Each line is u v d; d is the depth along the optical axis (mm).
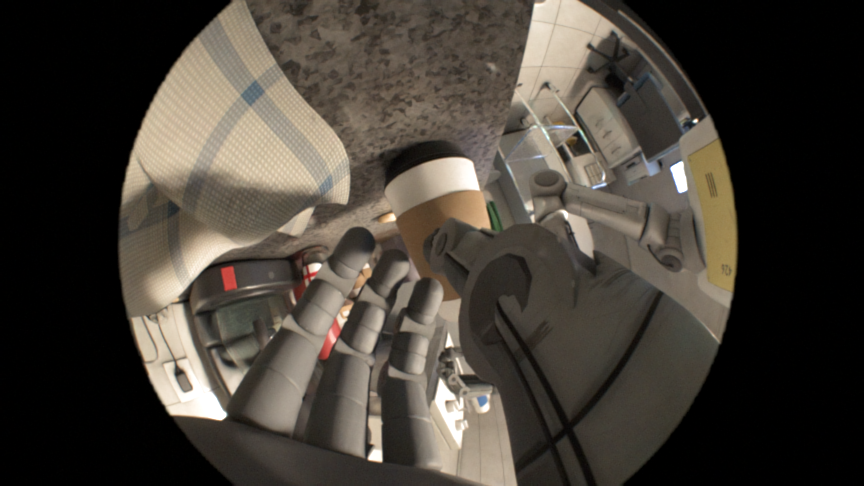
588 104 1065
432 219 102
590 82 845
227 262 138
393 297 85
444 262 52
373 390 395
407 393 54
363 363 61
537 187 409
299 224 110
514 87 70
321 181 57
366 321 73
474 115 90
